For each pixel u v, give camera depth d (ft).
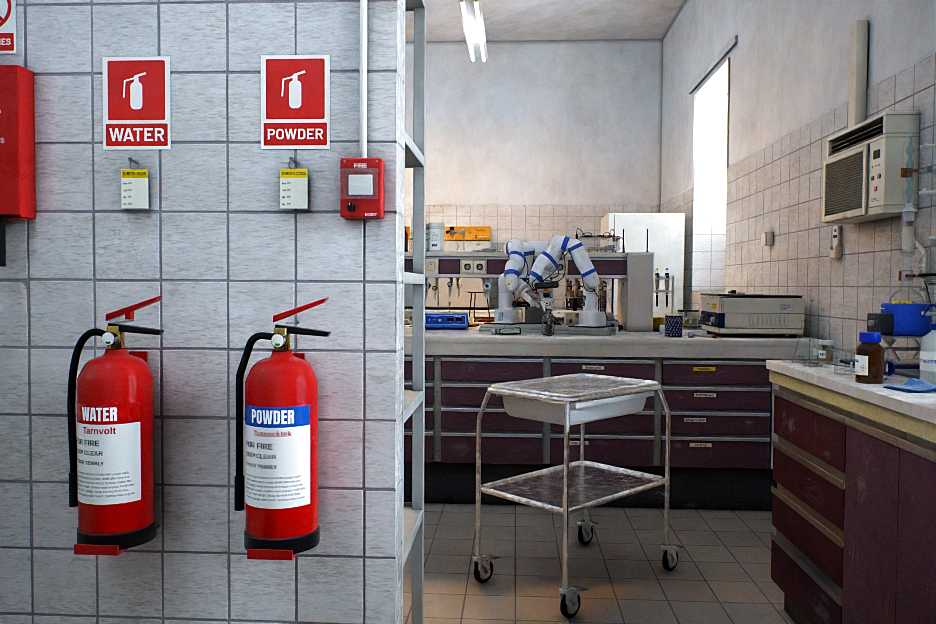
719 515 12.785
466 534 11.726
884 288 10.554
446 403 13.027
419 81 7.042
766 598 9.387
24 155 5.412
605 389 9.266
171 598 5.584
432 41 27.312
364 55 5.314
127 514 5.070
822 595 7.530
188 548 5.564
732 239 17.973
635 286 14.436
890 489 6.190
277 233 5.451
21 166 5.380
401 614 5.800
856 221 11.029
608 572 10.217
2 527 5.640
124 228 5.514
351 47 5.378
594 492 9.533
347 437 5.470
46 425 5.595
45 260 5.556
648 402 12.831
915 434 5.698
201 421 5.527
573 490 9.620
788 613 8.911
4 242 5.404
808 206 13.320
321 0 5.384
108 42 5.477
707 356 12.710
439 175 27.517
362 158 5.271
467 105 27.379
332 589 5.512
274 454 4.934
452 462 13.054
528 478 10.204
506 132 27.331
